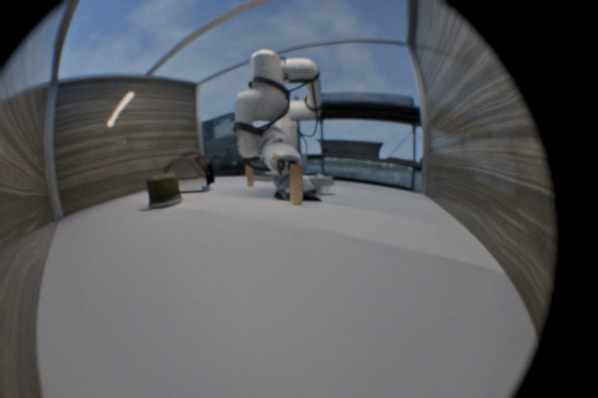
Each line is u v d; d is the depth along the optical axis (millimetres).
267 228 221
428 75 224
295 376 62
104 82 445
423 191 466
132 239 214
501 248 79
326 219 242
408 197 407
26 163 111
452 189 247
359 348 69
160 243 197
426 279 103
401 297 94
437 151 320
